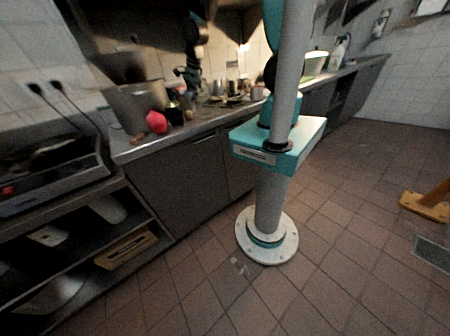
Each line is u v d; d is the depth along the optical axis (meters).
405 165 1.444
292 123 0.481
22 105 0.686
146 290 0.905
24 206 0.472
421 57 1.745
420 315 0.677
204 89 0.968
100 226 0.803
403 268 0.820
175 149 0.671
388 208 1.113
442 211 1.010
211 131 0.741
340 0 1.504
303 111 1.235
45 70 0.679
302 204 1.248
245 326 0.726
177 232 0.973
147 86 0.567
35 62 0.653
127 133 0.676
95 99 0.827
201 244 1.091
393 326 0.662
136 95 0.529
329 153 1.776
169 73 0.985
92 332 0.786
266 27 0.364
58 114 0.768
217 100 0.920
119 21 0.746
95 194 0.536
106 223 0.815
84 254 0.683
